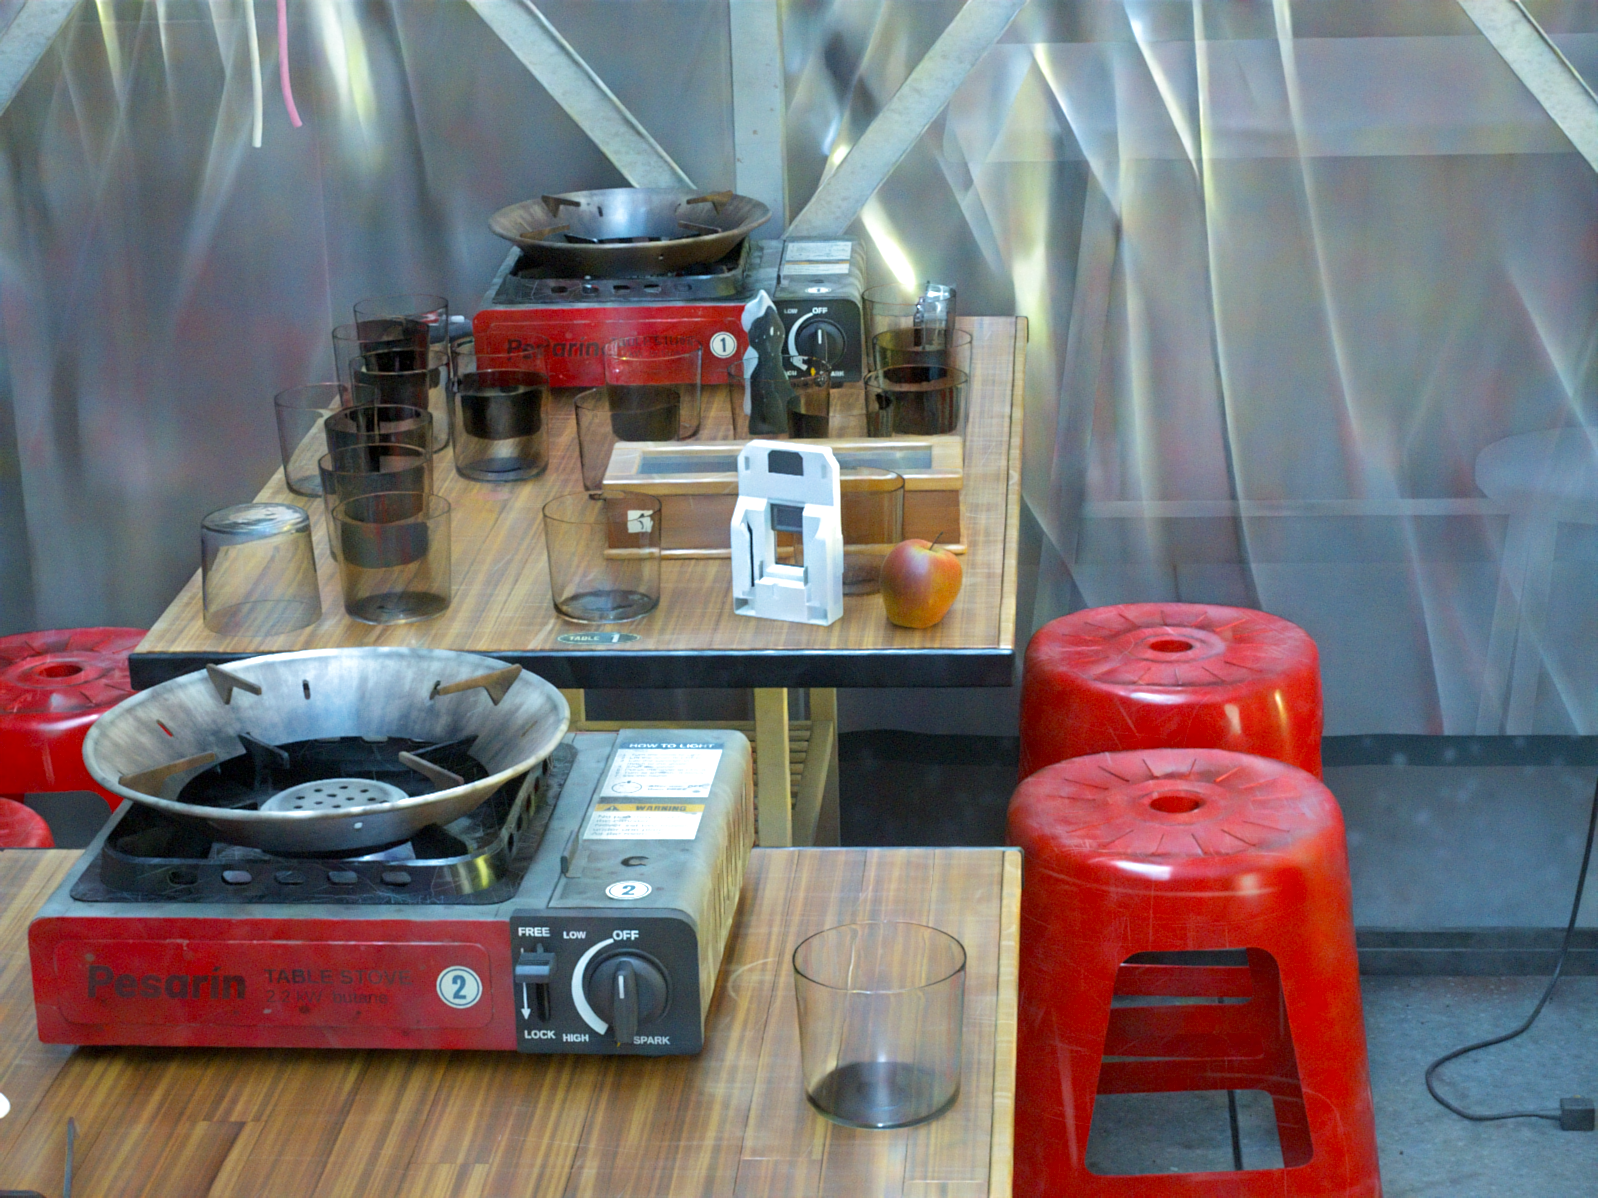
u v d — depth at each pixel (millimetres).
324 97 3807
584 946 1778
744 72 3402
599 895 1798
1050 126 3890
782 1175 1687
